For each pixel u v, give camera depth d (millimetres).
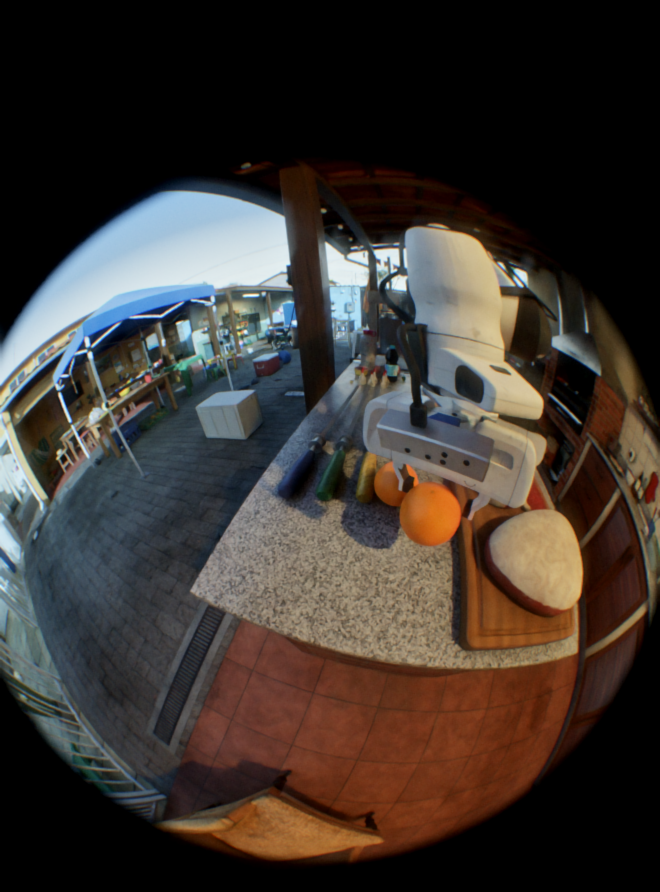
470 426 173
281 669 952
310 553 359
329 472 432
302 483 466
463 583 284
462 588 283
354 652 255
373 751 612
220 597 316
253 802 247
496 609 236
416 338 137
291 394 3126
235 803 241
